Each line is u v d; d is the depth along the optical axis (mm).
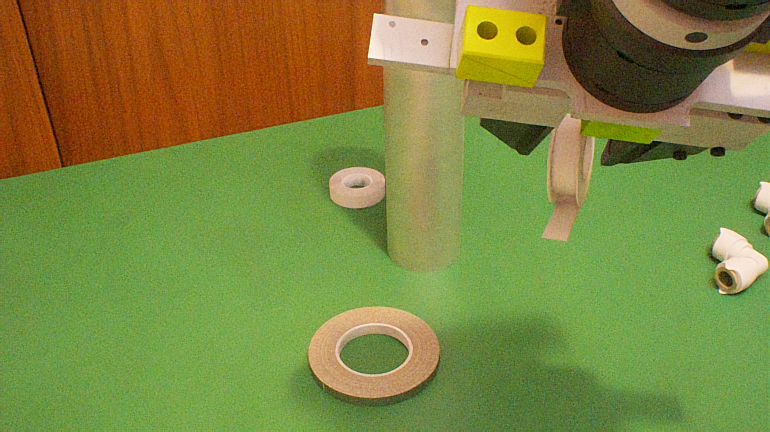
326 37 918
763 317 586
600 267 637
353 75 955
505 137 385
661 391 529
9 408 528
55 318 600
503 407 520
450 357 558
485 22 298
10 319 600
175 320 595
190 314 601
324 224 693
